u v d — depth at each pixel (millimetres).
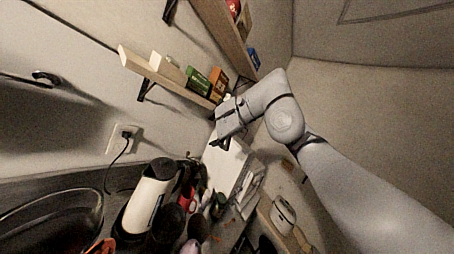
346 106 1214
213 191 743
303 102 1448
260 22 819
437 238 117
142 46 400
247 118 277
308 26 1159
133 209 386
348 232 147
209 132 869
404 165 995
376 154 1065
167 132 597
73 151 389
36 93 314
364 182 157
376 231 128
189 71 481
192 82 487
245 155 643
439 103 977
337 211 159
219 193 663
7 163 335
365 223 134
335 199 168
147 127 512
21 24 279
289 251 967
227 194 674
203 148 892
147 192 385
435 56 955
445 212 911
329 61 1359
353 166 181
